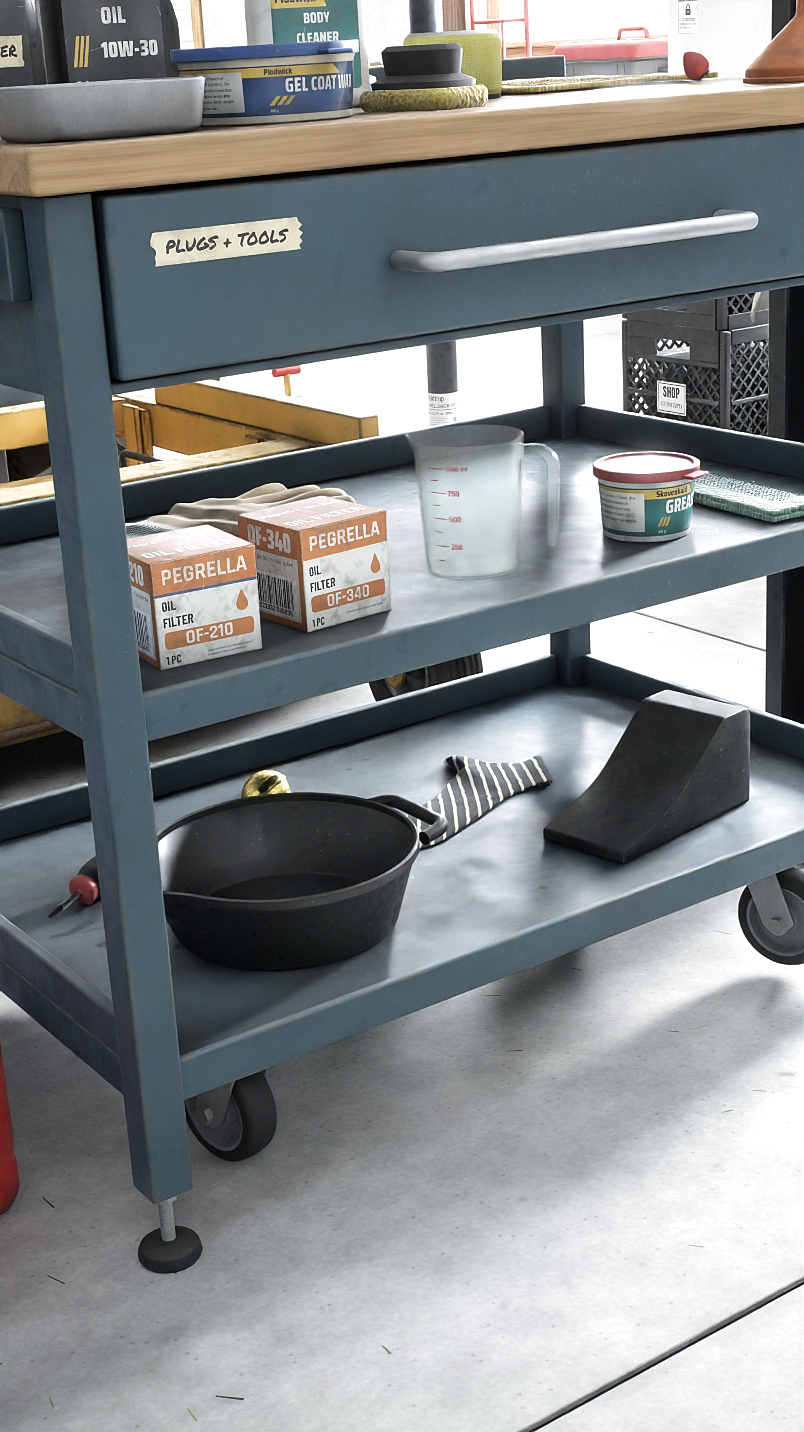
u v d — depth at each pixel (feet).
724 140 5.123
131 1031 4.769
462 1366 4.576
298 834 5.880
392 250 4.606
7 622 4.839
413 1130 5.577
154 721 4.582
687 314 13.801
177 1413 4.472
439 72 4.903
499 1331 4.693
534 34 25.240
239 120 4.597
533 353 18.960
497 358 18.784
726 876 5.885
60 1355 4.694
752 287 5.363
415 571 5.478
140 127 4.295
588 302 4.989
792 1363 4.524
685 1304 4.753
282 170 4.371
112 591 4.422
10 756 8.759
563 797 6.400
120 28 5.058
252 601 4.800
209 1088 4.940
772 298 7.058
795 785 6.392
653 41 20.521
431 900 5.690
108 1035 4.927
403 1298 4.835
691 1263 4.909
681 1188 5.228
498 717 7.183
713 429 6.593
